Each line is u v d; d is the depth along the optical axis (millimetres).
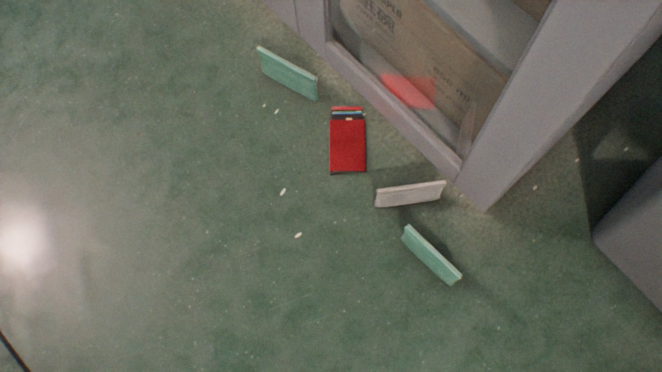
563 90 628
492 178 939
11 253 1137
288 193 1158
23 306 1112
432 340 1090
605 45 526
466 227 1138
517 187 1155
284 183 1163
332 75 1214
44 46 1242
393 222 1142
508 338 1088
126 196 1161
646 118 1186
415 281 1116
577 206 1145
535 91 672
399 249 1130
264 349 1090
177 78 1218
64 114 1204
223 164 1174
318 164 1171
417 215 1145
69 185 1168
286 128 1189
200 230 1144
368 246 1132
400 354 1085
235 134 1188
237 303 1110
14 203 1161
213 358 1087
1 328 1103
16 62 1235
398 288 1113
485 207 1050
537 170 1162
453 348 1086
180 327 1101
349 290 1114
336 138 1175
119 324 1103
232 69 1221
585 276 1112
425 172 1164
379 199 1101
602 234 1068
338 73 1215
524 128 751
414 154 1173
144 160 1178
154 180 1168
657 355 1074
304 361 1084
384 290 1113
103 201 1159
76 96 1213
